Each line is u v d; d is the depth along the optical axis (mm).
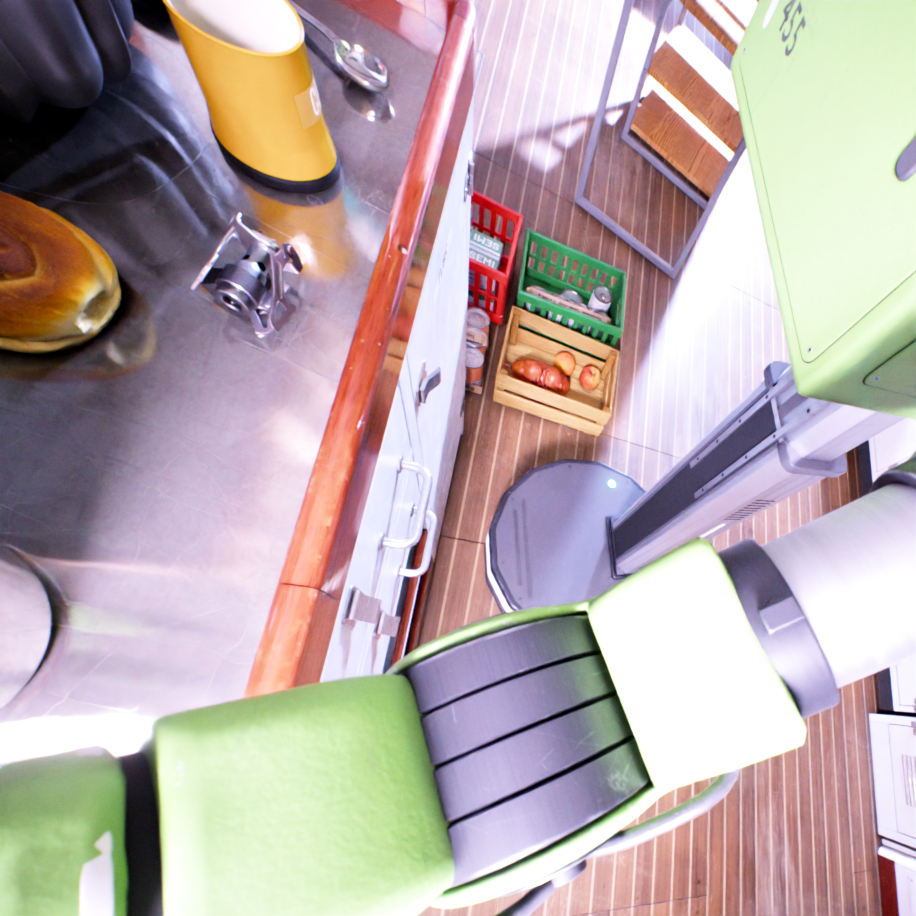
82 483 274
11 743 239
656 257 1775
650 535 910
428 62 460
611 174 1811
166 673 271
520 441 1367
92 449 280
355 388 323
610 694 150
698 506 733
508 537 1022
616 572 1102
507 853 113
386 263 355
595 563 1103
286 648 272
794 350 264
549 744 125
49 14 261
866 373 249
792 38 257
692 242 1669
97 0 280
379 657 584
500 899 1071
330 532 299
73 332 277
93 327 287
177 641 276
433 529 634
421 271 416
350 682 117
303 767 98
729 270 2000
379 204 401
